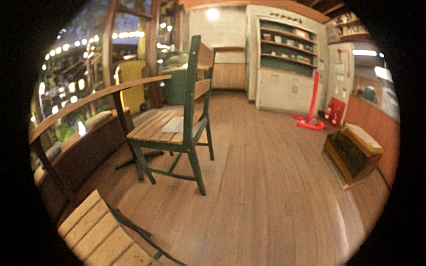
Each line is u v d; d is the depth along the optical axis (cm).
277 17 124.8
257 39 186.0
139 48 314.2
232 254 35.2
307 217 44.6
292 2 113.3
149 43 181.6
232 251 36.9
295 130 150.8
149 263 9.6
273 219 51.1
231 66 390.4
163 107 265.4
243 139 133.2
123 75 178.3
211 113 211.6
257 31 170.8
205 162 101.5
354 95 95.7
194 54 32.0
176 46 282.0
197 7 198.8
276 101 209.7
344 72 109.5
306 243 28.7
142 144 57.1
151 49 188.8
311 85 170.1
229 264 29.7
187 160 103.7
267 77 190.4
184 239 43.2
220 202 66.8
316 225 36.4
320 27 106.9
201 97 341.7
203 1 177.8
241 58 367.0
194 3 183.9
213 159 102.4
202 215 58.4
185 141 50.1
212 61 60.7
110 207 23.3
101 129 85.0
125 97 202.1
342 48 83.6
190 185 79.2
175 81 242.4
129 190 67.9
